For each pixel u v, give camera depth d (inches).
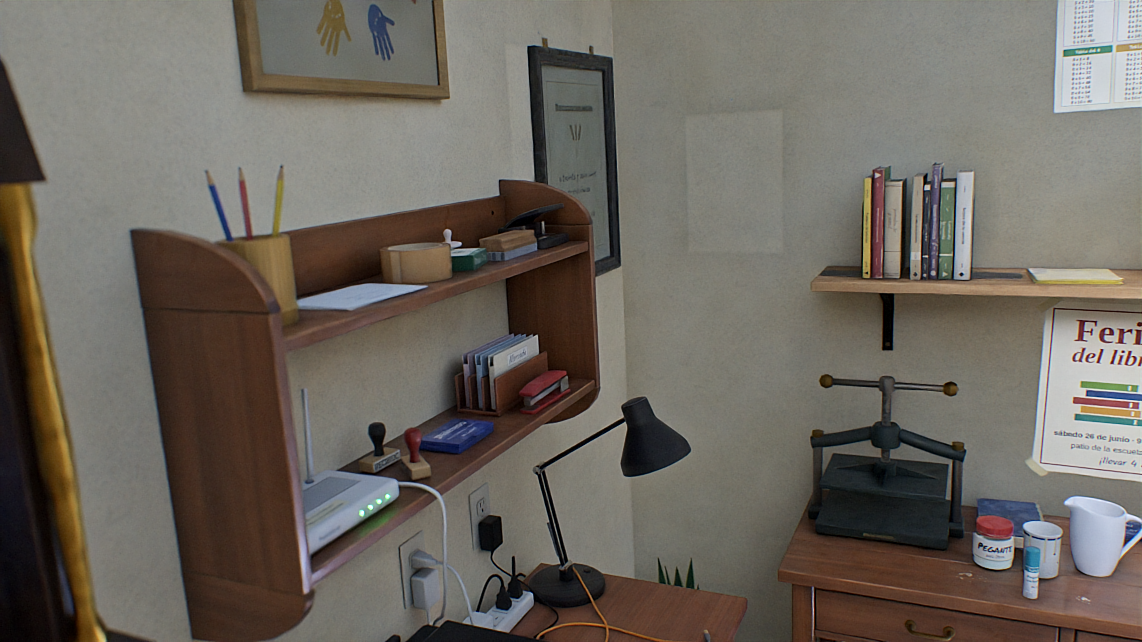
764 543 91.73
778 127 82.60
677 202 88.18
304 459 49.25
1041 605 64.41
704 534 94.41
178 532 41.21
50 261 35.33
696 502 94.04
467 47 63.15
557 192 65.90
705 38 83.74
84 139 36.48
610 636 63.49
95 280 37.17
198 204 41.92
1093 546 67.14
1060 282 68.29
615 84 88.38
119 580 38.76
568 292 67.22
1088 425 76.68
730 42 82.85
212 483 39.55
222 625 41.24
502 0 67.45
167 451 40.38
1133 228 72.40
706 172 86.33
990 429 80.19
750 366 88.47
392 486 45.88
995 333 78.38
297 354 48.43
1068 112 72.65
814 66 80.17
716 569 94.66
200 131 41.87
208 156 42.36
